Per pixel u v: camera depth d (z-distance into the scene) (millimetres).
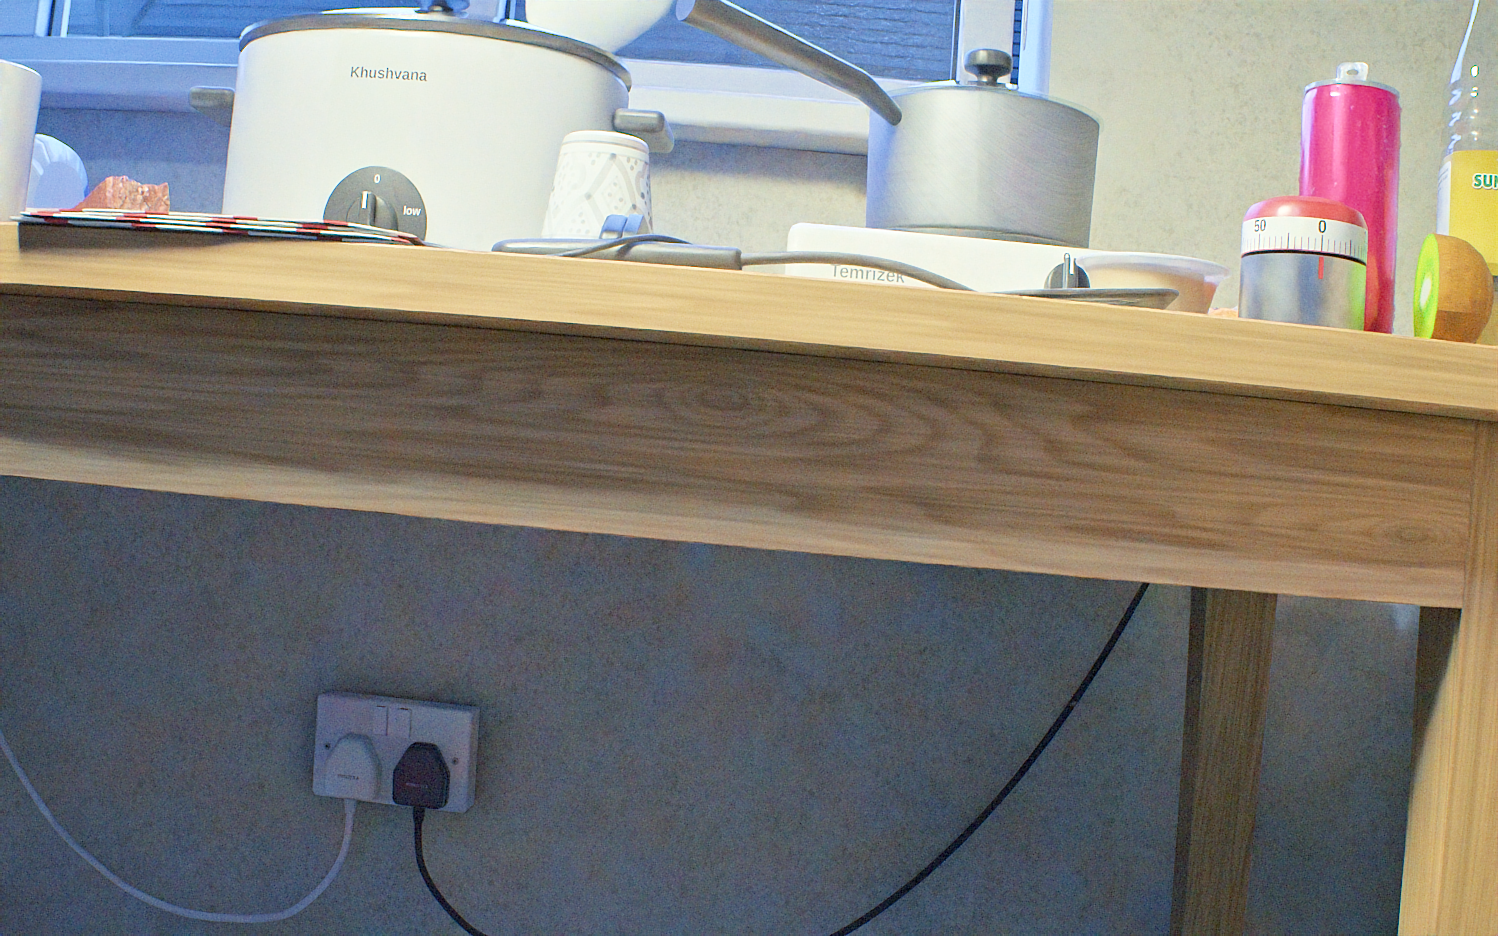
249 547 1542
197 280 756
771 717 1524
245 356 803
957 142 1081
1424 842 811
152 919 1541
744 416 795
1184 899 1362
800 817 1522
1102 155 1520
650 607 1529
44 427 806
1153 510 788
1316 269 768
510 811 1531
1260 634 1353
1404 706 1505
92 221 751
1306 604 1509
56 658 1547
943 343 744
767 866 1523
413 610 1536
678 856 1525
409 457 800
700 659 1527
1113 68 1521
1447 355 737
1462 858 783
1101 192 1520
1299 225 770
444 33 1095
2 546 1550
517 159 1108
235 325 803
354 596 1538
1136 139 1519
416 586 1536
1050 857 1514
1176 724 1512
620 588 1530
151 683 1544
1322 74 1514
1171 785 1511
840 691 1522
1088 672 1468
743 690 1525
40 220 751
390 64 1091
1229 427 787
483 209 1100
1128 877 1512
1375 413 785
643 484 796
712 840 1524
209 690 1542
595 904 1527
